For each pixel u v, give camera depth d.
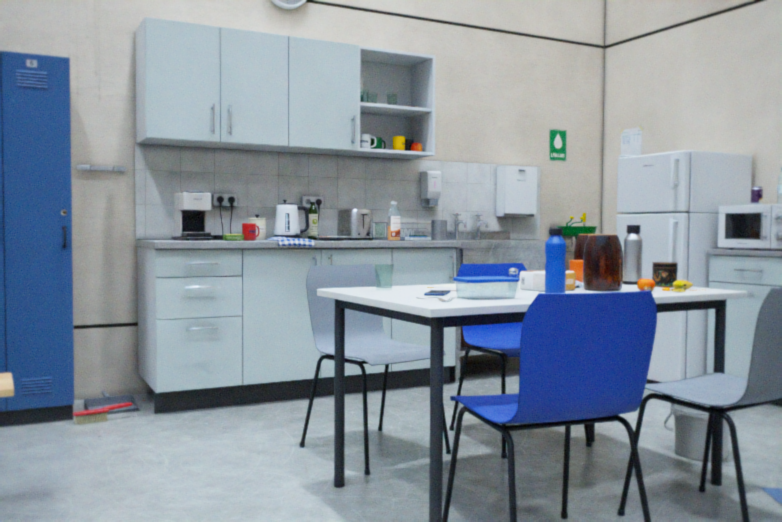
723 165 4.571
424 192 5.109
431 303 2.261
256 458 3.146
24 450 3.240
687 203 4.441
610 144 5.840
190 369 3.906
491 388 4.580
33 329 3.636
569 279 2.764
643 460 3.150
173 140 4.128
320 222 4.828
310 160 4.778
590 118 5.846
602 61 5.879
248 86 4.246
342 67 4.507
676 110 5.263
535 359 1.926
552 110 5.671
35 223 3.621
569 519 2.498
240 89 4.226
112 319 4.275
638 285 2.781
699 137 5.092
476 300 2.369
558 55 5.675
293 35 4.702
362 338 3.419
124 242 4.288
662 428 3.668
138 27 4.168
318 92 4.443
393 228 4.476
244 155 4.579
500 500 2.671
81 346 4.205
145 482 2.839
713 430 2.842
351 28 4.882
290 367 4.161
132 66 4.268
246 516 2.507
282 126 4.349
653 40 5.439
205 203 4.062
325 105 4.467
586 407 2.012
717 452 2.834
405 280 4.474
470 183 5.346
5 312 3.593
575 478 2.915
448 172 5.257
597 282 2.753
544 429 3.636
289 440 3.419
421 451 3.260
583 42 5.785
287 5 4.629
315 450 3.265
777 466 3.080
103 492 2.728
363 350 3.263
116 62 4.227
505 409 2.172
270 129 4.317
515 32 5.497
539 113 5.615
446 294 2.565
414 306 2.187
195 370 3.918
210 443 3.363
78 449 3.259
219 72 4.167
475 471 2.993
